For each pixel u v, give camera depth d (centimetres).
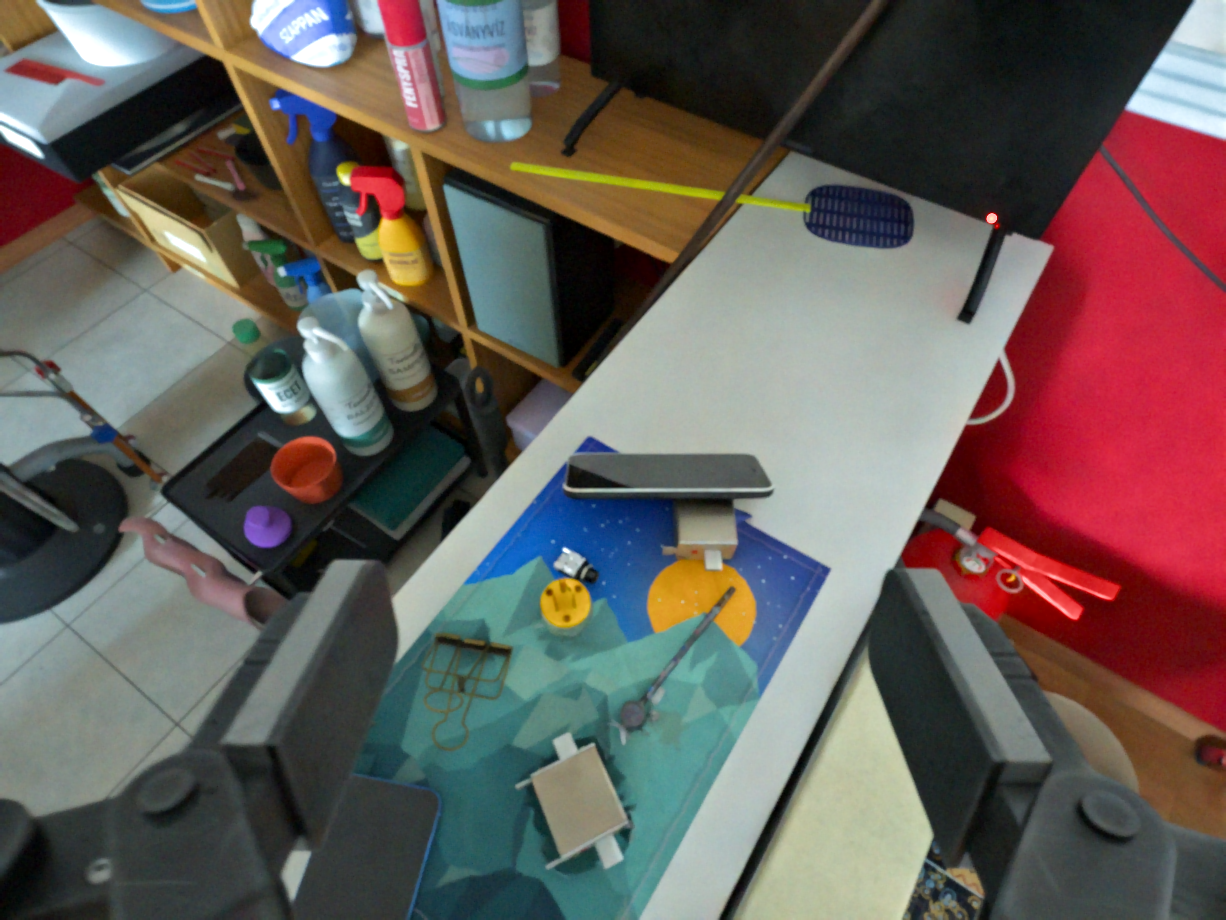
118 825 7.0
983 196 65.2
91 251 188.4
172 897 6.4
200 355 168.7
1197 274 70.1
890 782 43.1
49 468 148.1
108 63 127.9
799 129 70.8
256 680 9.3
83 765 119.5
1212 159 62.8
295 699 8.5
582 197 76.6
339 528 135.7
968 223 74.1
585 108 85.7
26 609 132.4
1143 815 7.1
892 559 53.4
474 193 86.7
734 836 43.4
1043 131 58.6
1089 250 74.3
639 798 44.4
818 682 48.4
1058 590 85.2
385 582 11.4
